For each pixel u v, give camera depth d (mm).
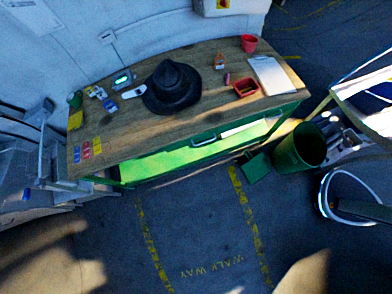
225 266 1181
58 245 1386
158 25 689
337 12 2102
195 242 1299
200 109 712
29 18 444
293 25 2159
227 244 1255
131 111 761
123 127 738
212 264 1206
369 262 995
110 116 772
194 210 1396
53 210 1148
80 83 839
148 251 1313
